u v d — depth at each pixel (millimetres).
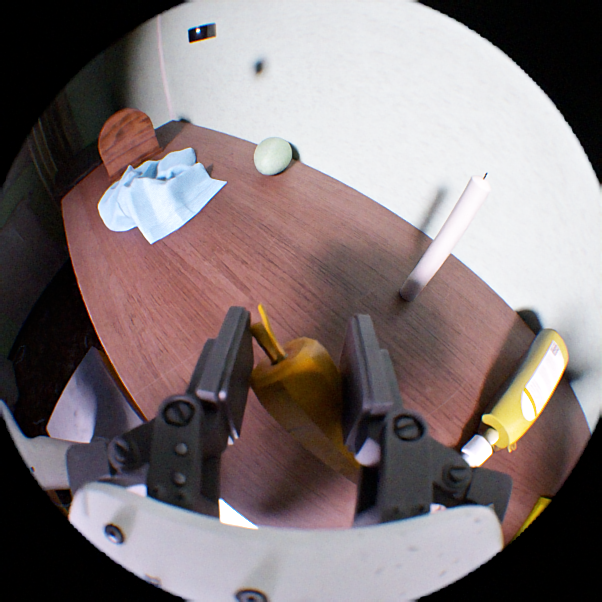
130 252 296
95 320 247
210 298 268
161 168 357
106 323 246
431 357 244
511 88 91
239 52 260
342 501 176
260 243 304
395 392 70
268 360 97
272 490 181
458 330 259
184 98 449
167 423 52
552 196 142
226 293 271
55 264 1042
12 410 574
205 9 155
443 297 278
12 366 752
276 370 81
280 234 311
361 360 72
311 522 165
